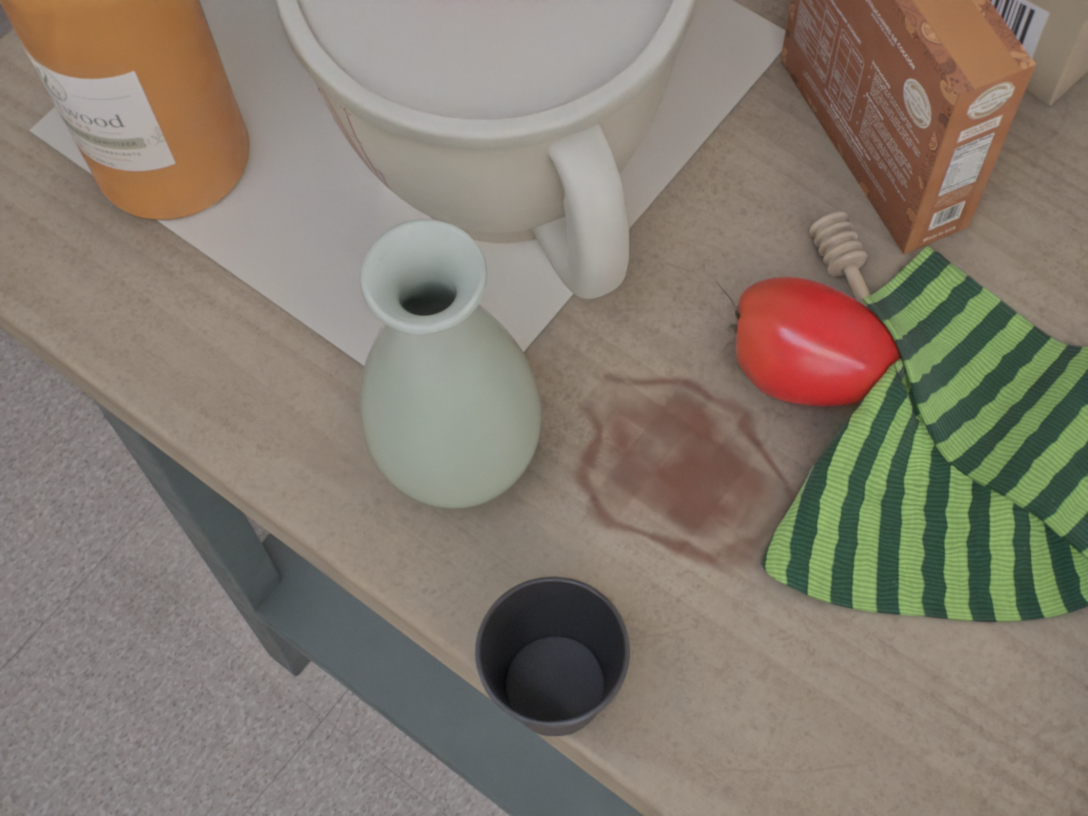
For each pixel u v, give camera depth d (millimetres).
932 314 732
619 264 665
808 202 763
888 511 687
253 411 721
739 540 689
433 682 1355
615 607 618
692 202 765
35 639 1612
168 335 739
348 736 1563
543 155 633
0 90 802
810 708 656
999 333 726
